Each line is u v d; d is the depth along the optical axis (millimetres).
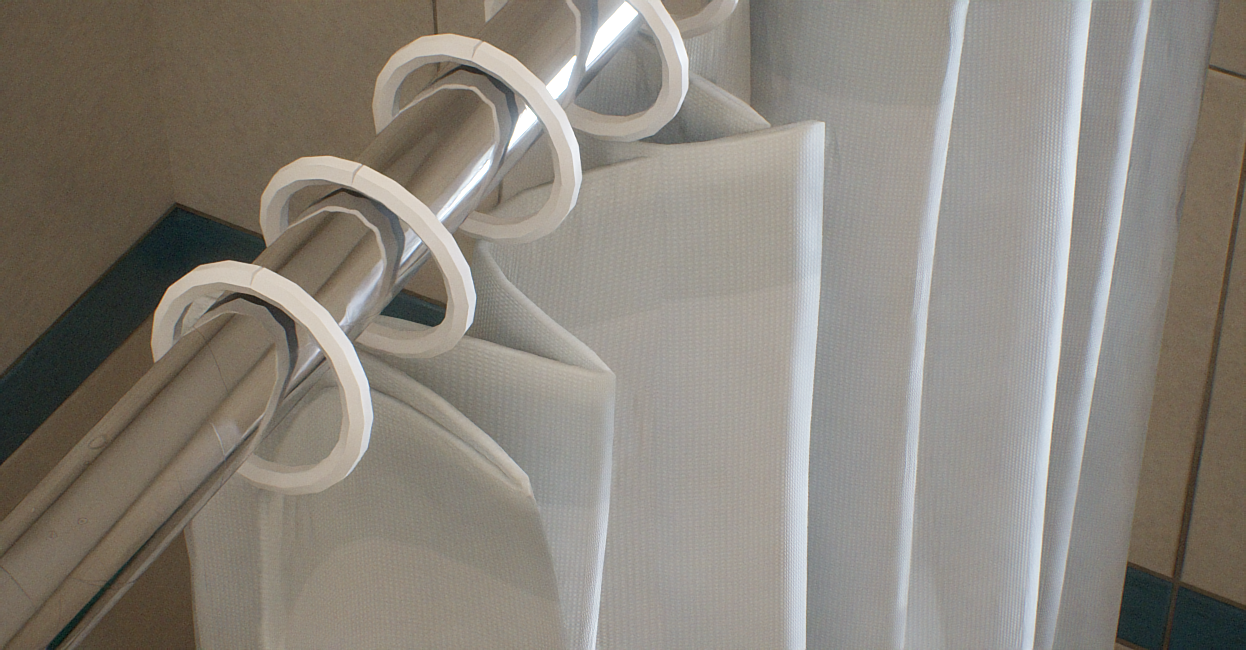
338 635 666
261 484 594
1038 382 920
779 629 780
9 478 1618
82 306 1625
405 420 628
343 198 594
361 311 586
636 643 776
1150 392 1093
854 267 787
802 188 690
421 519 649
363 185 591
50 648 524
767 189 686
